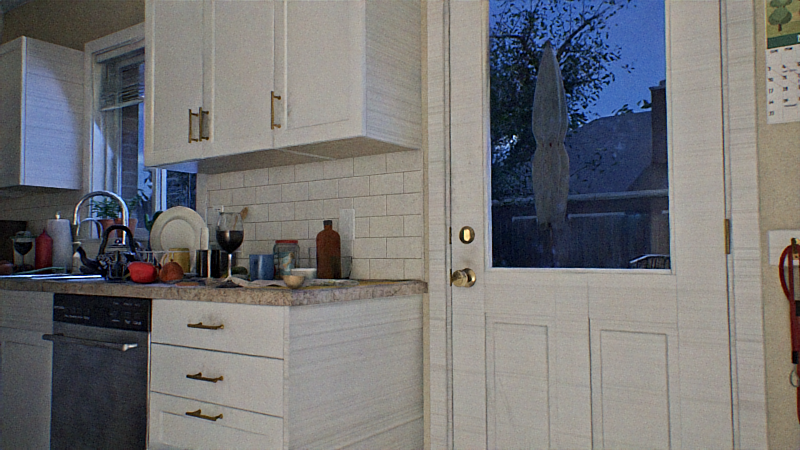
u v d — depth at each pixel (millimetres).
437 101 2124
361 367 1869
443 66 2119
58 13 3691
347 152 2230
